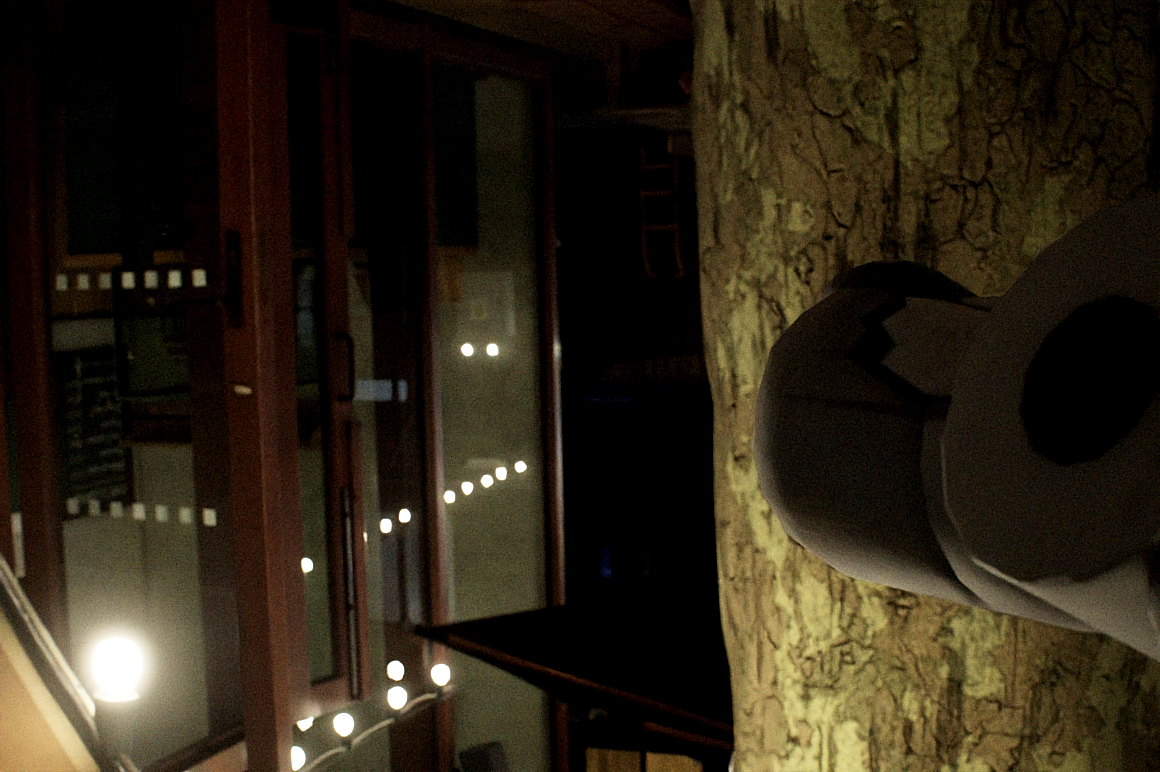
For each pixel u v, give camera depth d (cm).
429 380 613.6
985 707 115.8
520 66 691.6
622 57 545.6
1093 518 6.1
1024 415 6.7
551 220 725.1
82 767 142.6
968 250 111.6
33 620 154.1
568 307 1309.3
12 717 148.2
